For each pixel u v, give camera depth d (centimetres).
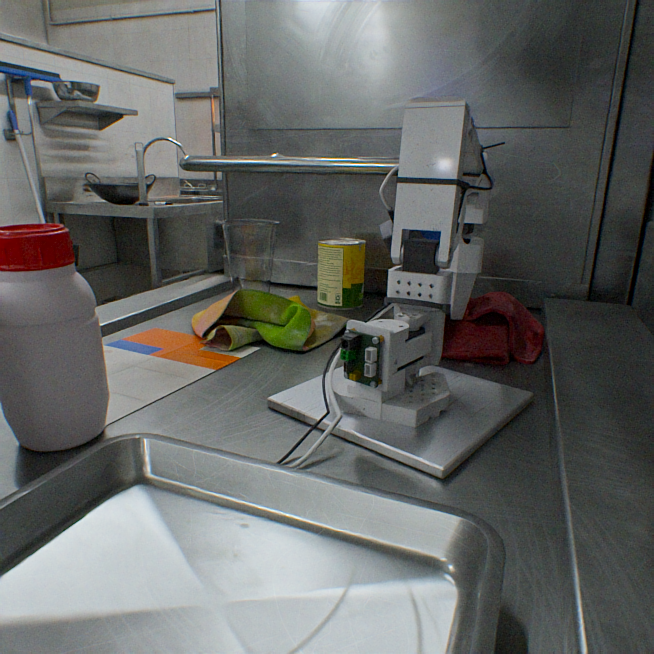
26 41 273.3
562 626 24.4
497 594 22.8
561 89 74.1
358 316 77.8
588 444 35.7
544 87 74.7
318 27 83.3
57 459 38.1
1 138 267.9
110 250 348.0
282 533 30.7
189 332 68.5
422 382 47.2
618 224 80.1
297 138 89.4
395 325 43.5
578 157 75.7
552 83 74.3
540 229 80.0
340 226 90.9
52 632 23.9
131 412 45.5
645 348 56.2
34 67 280.6
